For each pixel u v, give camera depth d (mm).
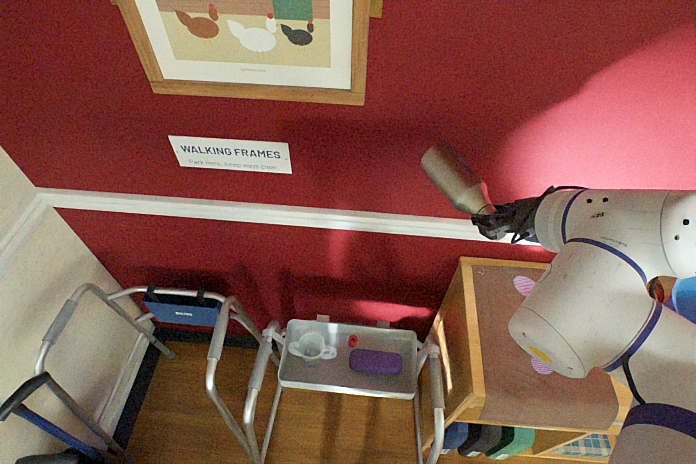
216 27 732
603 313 426
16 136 1006
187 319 1483
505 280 1196
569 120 833
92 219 1273
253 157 995
